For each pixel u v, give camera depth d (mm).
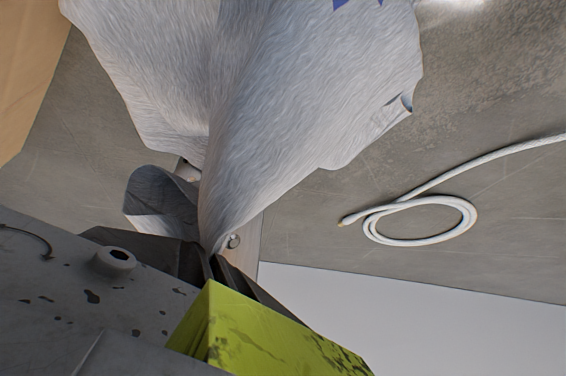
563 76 189
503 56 179
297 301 446
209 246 106
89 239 55
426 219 333
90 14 136
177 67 172
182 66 171
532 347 483
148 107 209
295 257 453
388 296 482
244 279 100
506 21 164
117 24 144
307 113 123
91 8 134
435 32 168
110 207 351
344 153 221
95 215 369
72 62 197
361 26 124
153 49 161
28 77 173
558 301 523
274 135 116
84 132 249
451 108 208
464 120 216
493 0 156
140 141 252
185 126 209
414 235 367
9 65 147
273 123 115
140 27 150
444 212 319
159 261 65
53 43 171
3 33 125
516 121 216
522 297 524
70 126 244
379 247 403
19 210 367
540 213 310
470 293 516
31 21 137
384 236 375
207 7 143
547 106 206
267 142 114
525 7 159
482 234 354
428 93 199
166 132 229
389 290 488
